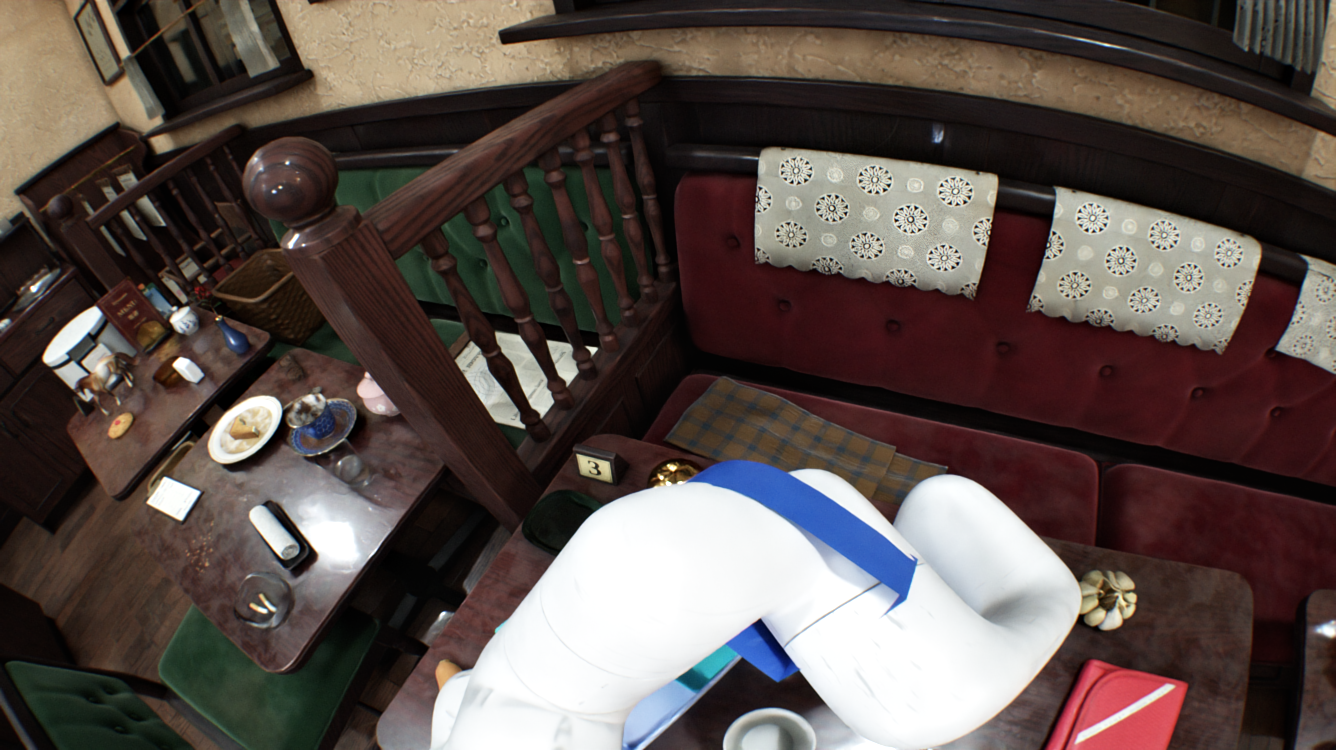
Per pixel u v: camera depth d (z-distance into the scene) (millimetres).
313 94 1221
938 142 775
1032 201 705
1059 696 454
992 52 624
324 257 443
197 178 1360
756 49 780
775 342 1091
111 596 1330
